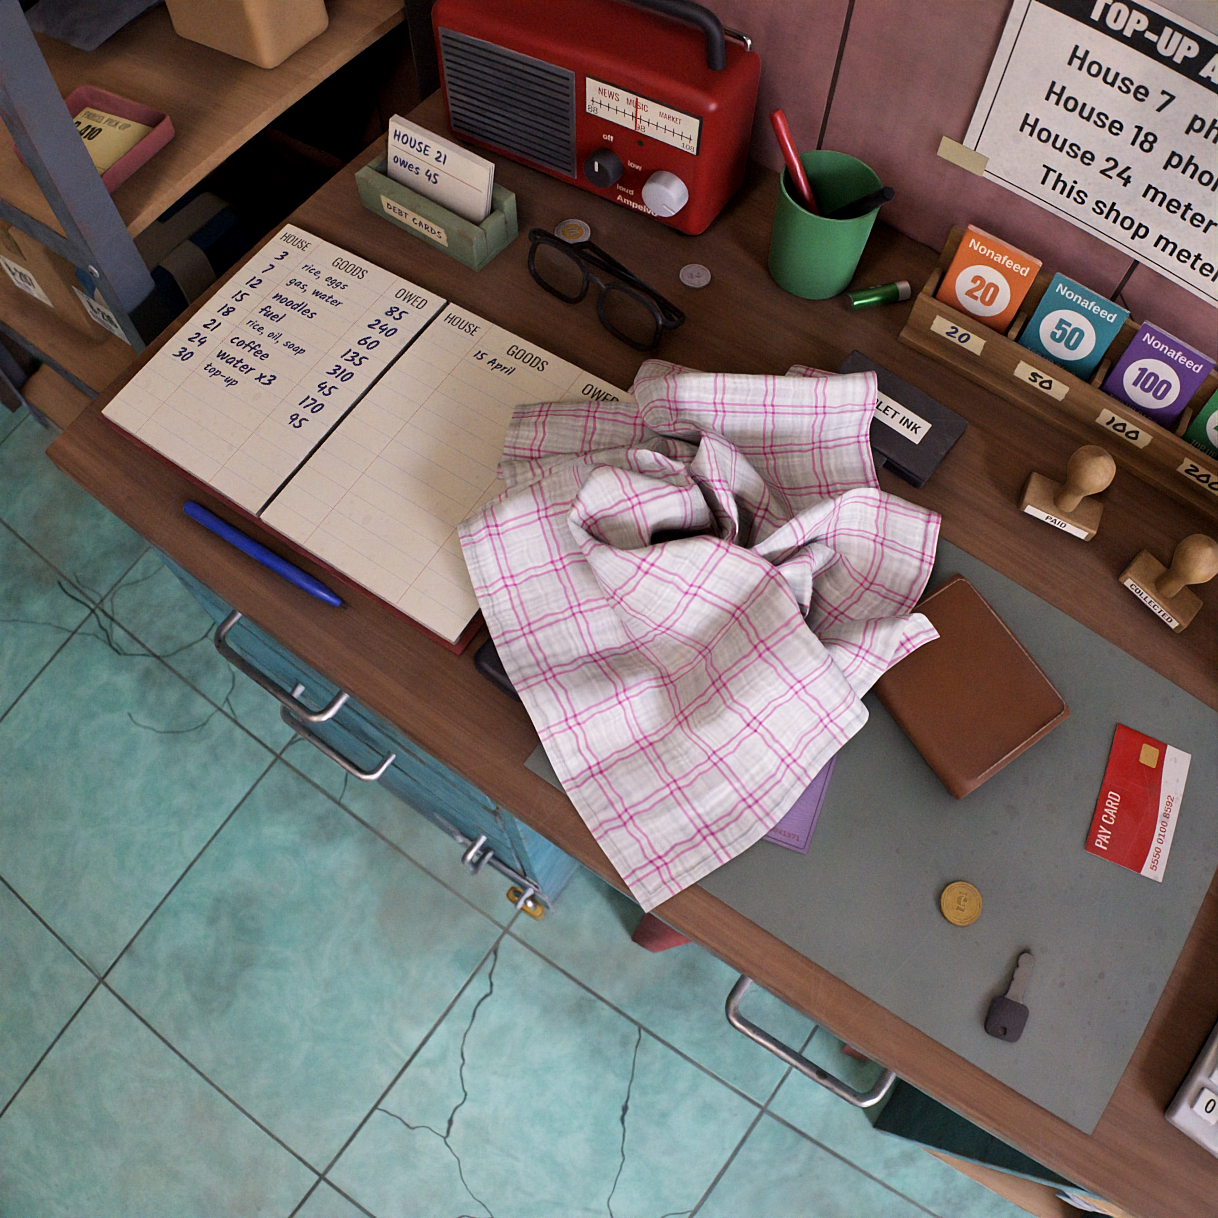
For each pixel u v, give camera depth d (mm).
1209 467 603
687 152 644
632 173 690
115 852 1287
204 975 1222
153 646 1411
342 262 708
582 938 1247
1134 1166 465
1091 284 659
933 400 646
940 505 631
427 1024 1202
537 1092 1169
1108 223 606
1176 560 554
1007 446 650
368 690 582
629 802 549
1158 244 593
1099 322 602
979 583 607
